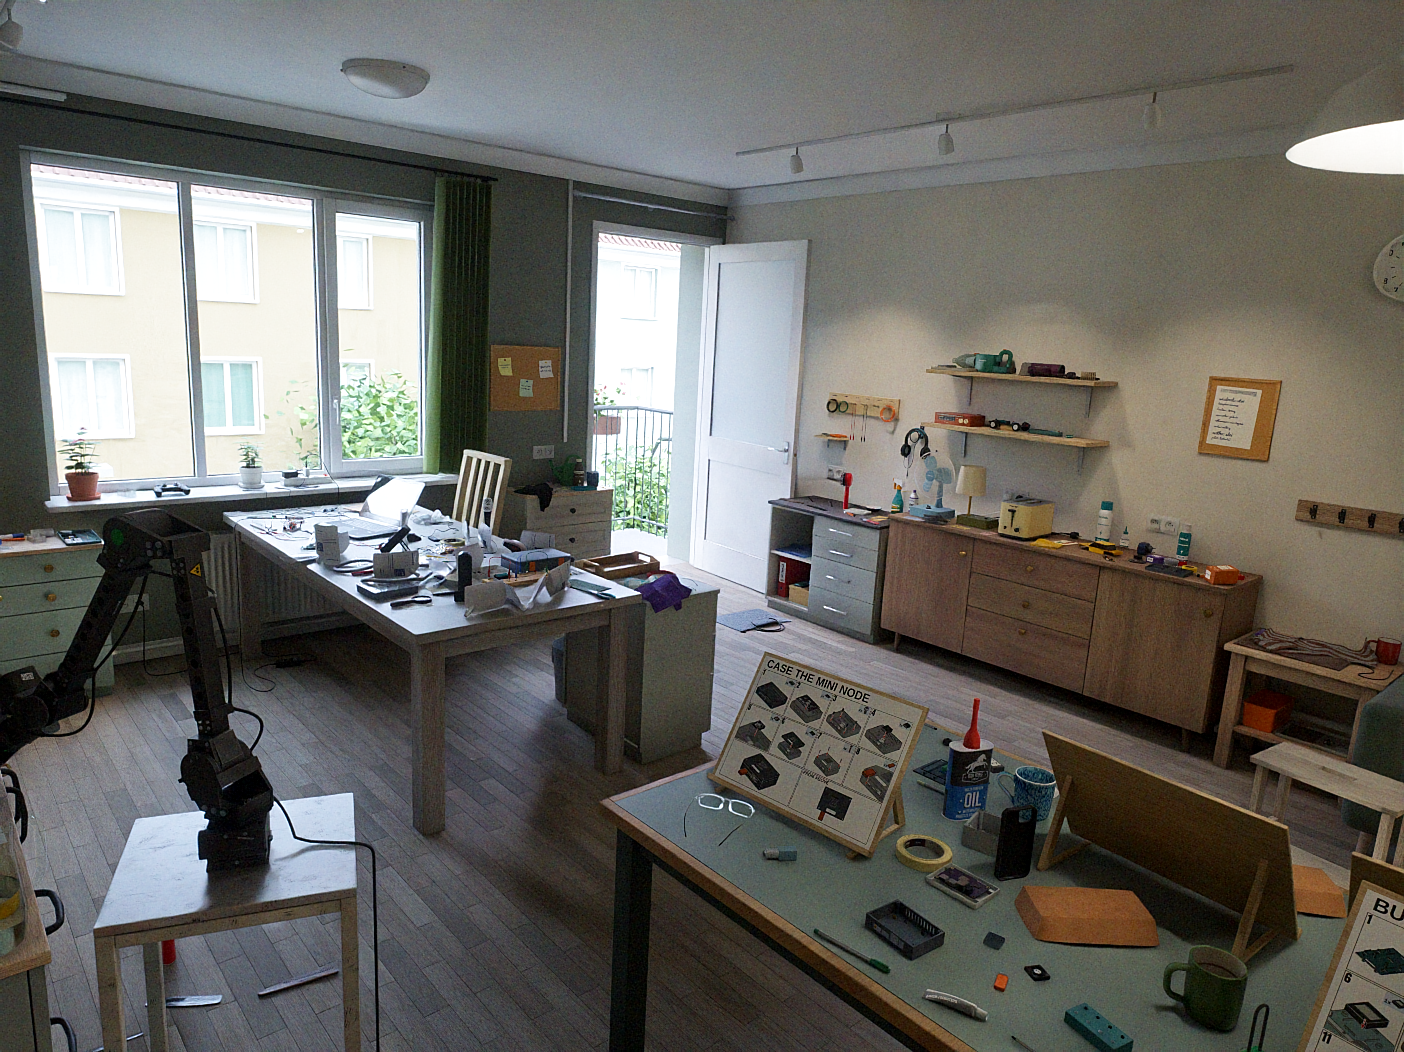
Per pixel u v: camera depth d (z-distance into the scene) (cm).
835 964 154.3
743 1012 245.9
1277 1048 140.5
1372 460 390.4
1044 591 460.7
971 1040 138.9
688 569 702.1
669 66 356.0
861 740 196.4
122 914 136.1
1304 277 402.6
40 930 128.5
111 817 323.3
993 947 160.5
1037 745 421.5
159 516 148.5
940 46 315.5
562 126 473.1
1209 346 433.8
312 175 479.1
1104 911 165.9
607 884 299.3
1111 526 476.8
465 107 442.1
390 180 505.6
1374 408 388.2
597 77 377.0
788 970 263.1
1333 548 404.0
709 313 668.0
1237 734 439.3
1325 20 273.5
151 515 147.6
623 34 320.2
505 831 327.4
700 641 390.8
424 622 313.9
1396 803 278.5
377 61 366.8
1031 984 151.9
